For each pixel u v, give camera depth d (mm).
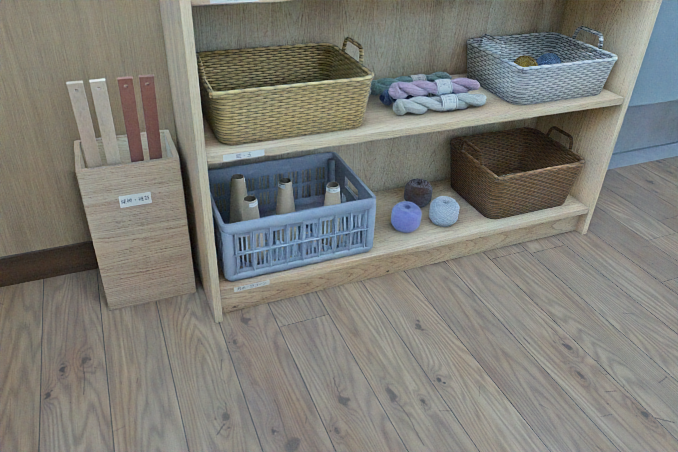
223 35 1382
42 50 1272
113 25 1301
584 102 1542
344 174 1606
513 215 1717
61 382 1256
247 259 1393
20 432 1146
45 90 1316
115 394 1234
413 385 1286
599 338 1436
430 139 1795
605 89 1638
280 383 1276
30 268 1519
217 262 1476
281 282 1484
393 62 1602
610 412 1243
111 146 1227
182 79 1163
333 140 1291
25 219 1453
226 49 1402
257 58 1422
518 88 1471
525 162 1939
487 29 1666
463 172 1751
